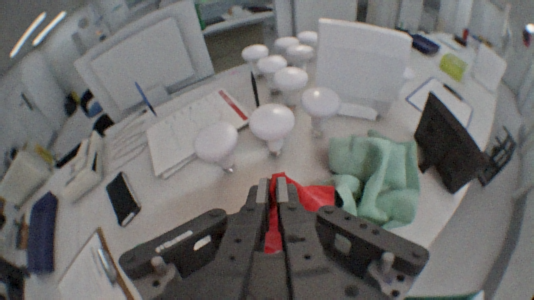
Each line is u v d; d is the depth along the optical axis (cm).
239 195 33.9
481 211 88.8
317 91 32.4
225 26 166.3
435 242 93.1
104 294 20.4
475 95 43.7
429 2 204.7
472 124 35.2
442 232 95.5
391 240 5.7
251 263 5.6
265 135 28.9
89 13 243.3
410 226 24.9
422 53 65.9
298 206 9.2
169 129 46.5
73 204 35.5
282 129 28.7
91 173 36.4
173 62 56.4
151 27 44.2
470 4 124.7
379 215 25.0
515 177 82.3
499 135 128.8
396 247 5.3
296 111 46.0
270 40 344.7
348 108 41.5
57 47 213.5
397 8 77.7
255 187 12.7
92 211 33.9
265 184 12.2
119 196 34.9
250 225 7.9
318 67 35.8
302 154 37.8
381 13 244.4
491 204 86.5
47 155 210.3
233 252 5.7
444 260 80.9
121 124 98.8
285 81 36.7
